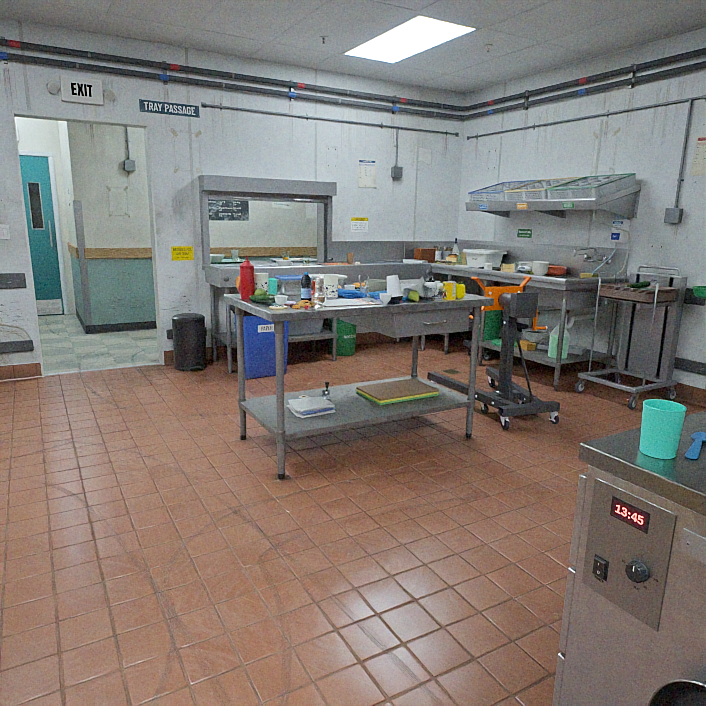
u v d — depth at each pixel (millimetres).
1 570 2187
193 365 5075
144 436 3553
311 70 5395
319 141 5583
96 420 3816
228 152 5174
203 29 4363
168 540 2411
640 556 1070
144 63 4617
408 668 1744
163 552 2324
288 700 1619
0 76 4238
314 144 5564
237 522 2564
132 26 4313
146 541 2400
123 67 4621
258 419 3175
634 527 1073
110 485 2893
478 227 6347
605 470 1117
